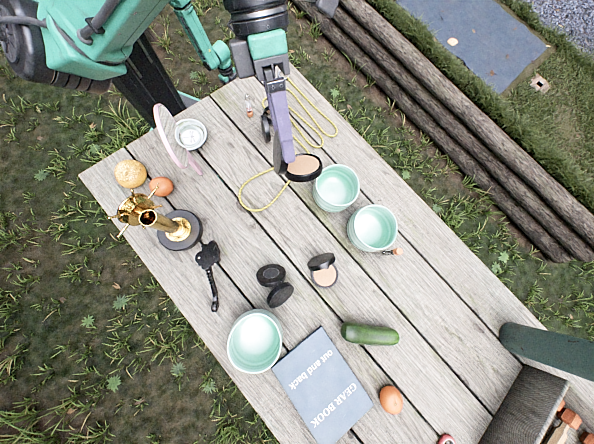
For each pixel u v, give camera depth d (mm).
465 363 561
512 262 1440
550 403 483
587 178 1192
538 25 1410
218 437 1078
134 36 243
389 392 501
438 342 566
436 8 1374
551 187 1203
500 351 577
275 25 227
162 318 1168
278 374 502
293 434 491
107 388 1077
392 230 563
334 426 490
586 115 1282
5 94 1347
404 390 533
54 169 1254
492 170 1361
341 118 685
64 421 1033
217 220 579
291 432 492
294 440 489
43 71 263
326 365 516
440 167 1542
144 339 1139
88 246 1208
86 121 1361
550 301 1406
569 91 1326
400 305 577
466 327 582
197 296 533
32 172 1264
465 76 1251
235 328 502
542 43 1395
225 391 1123
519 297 1392
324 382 508
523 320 601
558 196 1199
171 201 578
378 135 1549
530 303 1390
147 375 1106
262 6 214
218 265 556
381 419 515
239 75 262
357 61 1585
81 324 1124
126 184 553
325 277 562
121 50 252
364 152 666
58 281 1157
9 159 1267
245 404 1119
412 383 539
